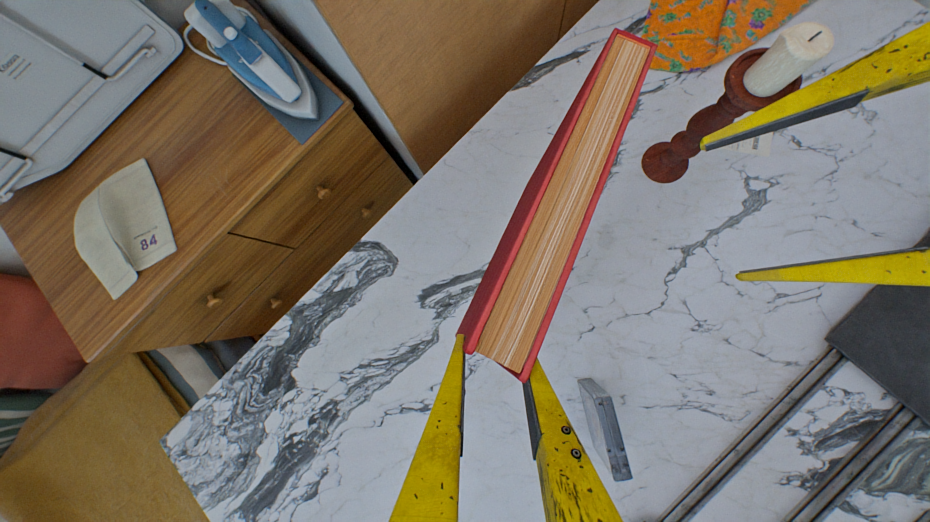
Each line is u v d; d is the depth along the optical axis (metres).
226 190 0.672
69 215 0.716
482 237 0.603
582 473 0.109
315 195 0.807
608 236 0.573
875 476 0.477
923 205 0.516
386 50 0.483
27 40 0.581
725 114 0.402
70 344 0.970
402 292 0.609
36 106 0.639
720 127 0.424
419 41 0.517
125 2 0.627
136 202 0.690
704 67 0.578
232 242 0.718
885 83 0.133
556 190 0.160
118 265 0.675
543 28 0.765
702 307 0.538
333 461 0.583
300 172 0.714
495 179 0.615
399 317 0.603
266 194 0.690
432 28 0.517
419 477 0.106
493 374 0.567
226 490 0.601
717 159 0.567
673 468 0.512
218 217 0.666
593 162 0.164
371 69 0.488
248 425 0.612
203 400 0.631
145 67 0.704
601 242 0.574
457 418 0.127
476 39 0.616
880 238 0.518
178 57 0.736
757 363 0.517
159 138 0.712
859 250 0.520
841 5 0.575
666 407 0.525
